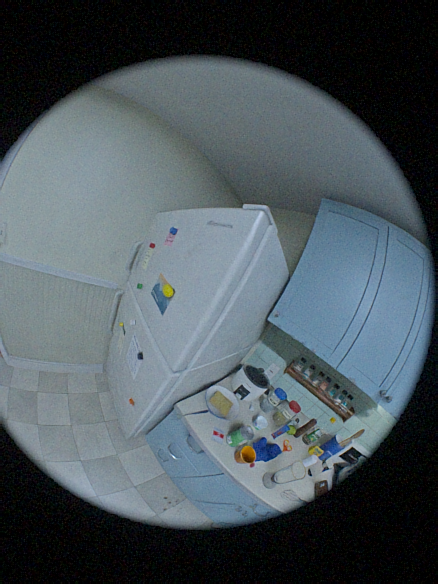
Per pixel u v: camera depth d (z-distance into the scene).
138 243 0.690
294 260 0.778
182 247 0.401
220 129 0.403
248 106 0.198
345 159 0.170
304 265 0.487
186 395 0.530
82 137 0.232
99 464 0.265
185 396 0.531
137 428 0.467
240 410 0.525
